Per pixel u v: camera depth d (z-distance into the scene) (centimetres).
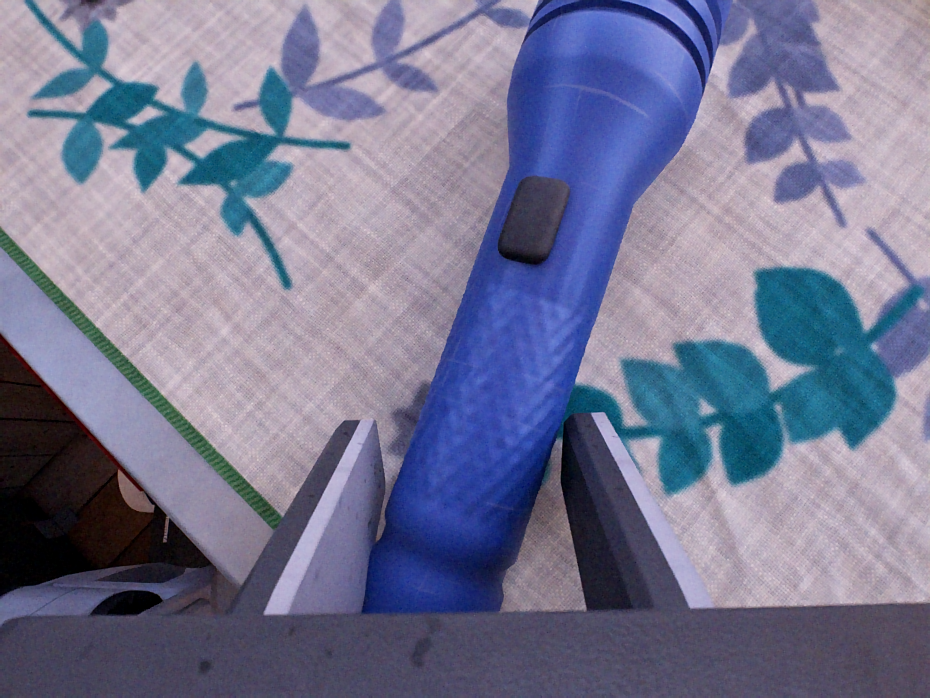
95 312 13.1
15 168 13.9
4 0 15.0
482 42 14.2
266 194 13.5
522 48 10.6
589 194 9.6
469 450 9.0
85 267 13.3
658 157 10.2
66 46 14.6
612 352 12.5
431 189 13.4
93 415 12.7
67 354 13.0
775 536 11.6
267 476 12.2
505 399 9.1
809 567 11.4
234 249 13.3
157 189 13.7
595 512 7.7
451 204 13.3
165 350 12.8
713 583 11.4
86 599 44.1
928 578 11.3
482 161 13.5
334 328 12.8
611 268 10.3
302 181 13.6
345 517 8.2
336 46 14.3
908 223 12.9
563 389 9.7
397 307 12.9
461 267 13.0
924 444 11.9
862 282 12.6
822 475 11.8
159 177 13.7
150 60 14.4
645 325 12.6
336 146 13.7
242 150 13.8
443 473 9.1
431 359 12.6
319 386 12.5
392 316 12.8
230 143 13.9
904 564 11.4
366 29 14.4
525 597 11.5
